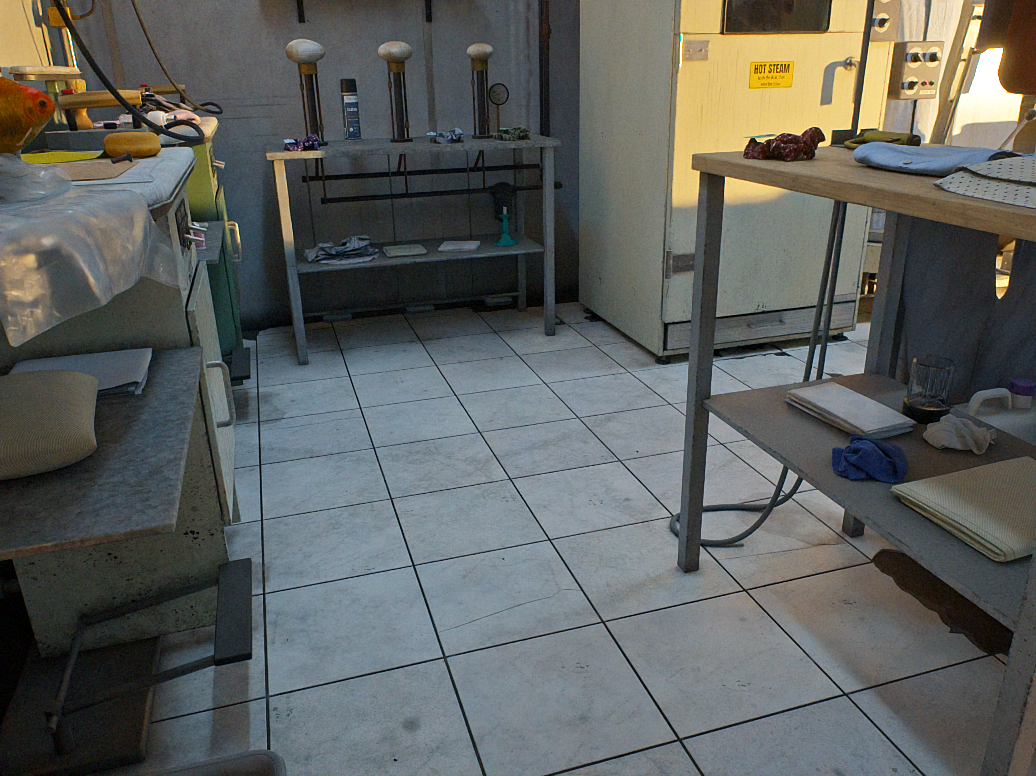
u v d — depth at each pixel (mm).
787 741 1353
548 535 1969
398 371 3072
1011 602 1021
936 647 1562
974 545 1132
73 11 3031
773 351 3195
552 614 1682
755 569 1817
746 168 1355
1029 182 940
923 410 1518
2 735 1363
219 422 1531
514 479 2241
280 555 1911
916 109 3282
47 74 2225
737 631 1619
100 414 1146
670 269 2873
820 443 1460
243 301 3574
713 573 1806
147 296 1377
